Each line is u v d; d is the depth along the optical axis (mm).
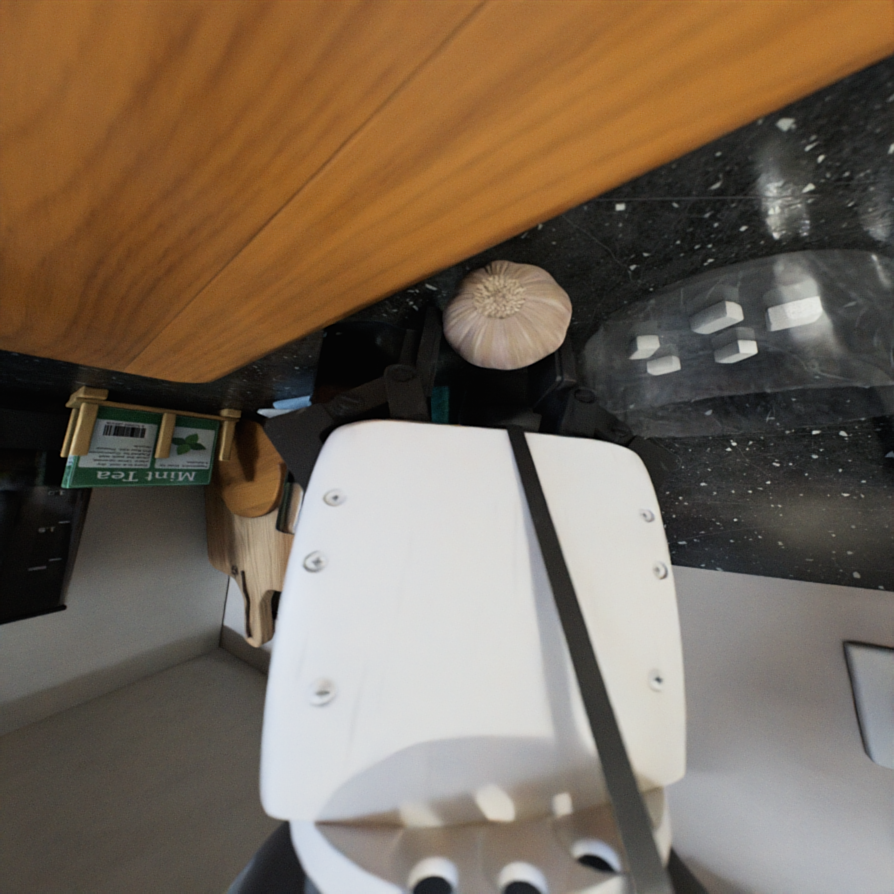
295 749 51
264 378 260
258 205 62
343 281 86
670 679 66
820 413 209
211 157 53
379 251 75
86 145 51
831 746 193
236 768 317
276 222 66
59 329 115
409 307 149
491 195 60
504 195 60
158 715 387
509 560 69
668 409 253
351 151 52
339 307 100
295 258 77
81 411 281
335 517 69
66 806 281
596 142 50
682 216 97
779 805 199
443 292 137
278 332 117
